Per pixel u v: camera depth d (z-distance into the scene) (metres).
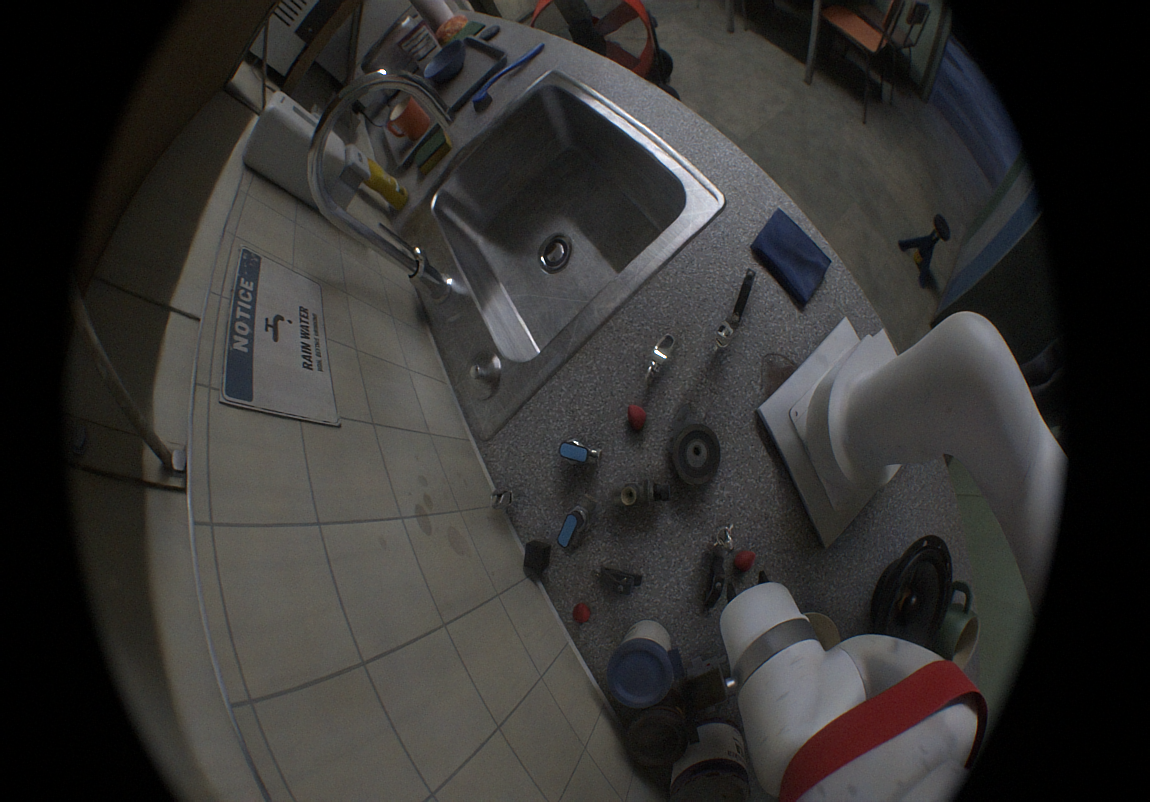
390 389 0.394
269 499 0.172
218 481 0.132
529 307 0.709
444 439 0.449
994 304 0.323
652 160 0.470
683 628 0.365
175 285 0.124
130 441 0.060
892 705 0.057
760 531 0.347
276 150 0.276
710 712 0.315
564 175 0.727
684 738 0.272
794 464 0.328
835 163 1.057
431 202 0.646
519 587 0.402
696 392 0.401
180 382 0.121
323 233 0.402
